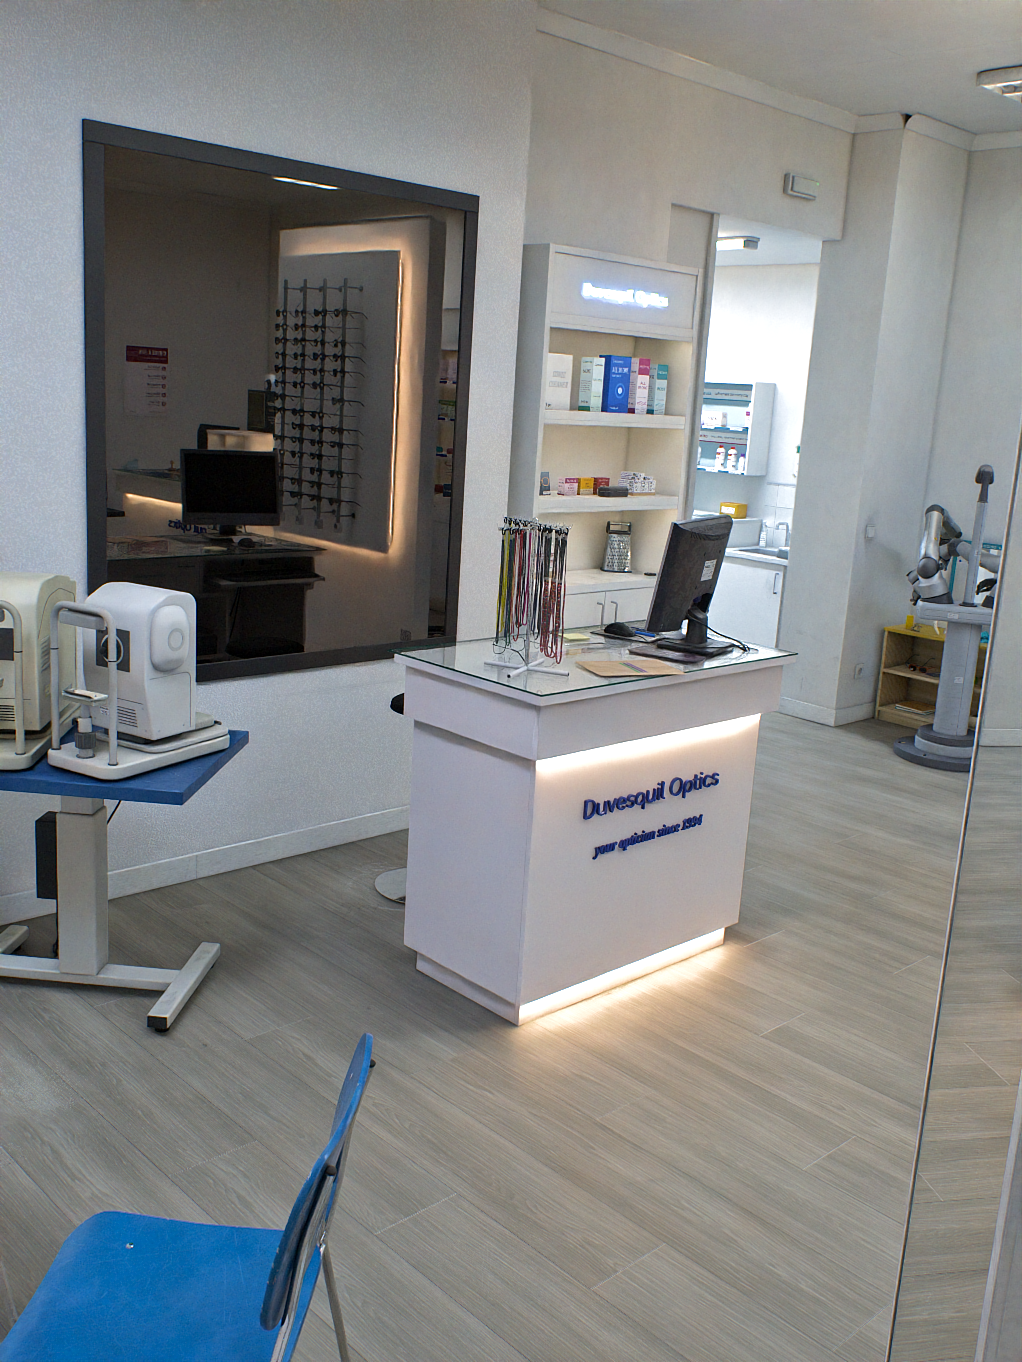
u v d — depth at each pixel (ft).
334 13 14.141
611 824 12.303
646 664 12.421
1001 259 23.323
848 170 22.764
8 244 12.269
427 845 12.640
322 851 16.245
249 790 15.436
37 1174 9.470
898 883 16.384
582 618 18.581
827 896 15.801
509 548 11.393
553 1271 8.775
